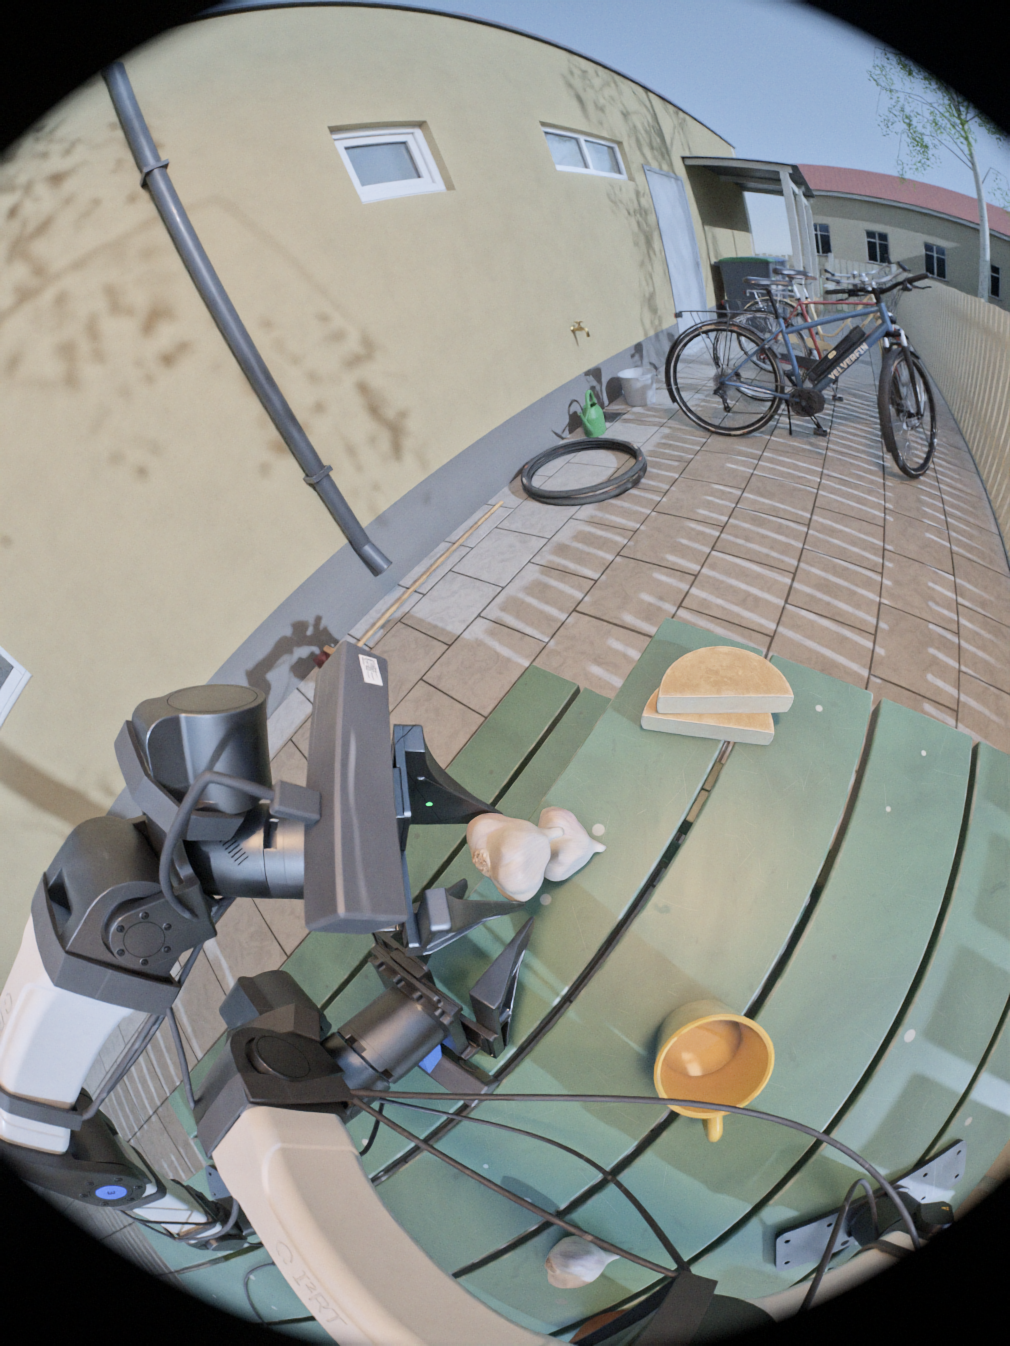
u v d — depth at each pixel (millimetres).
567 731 787
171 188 439
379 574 1944
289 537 1529
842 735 352
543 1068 248
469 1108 637
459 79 725
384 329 1429
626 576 1614
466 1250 105
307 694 1738
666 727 416
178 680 1333
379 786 147
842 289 1162
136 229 490
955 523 1232
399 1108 237
